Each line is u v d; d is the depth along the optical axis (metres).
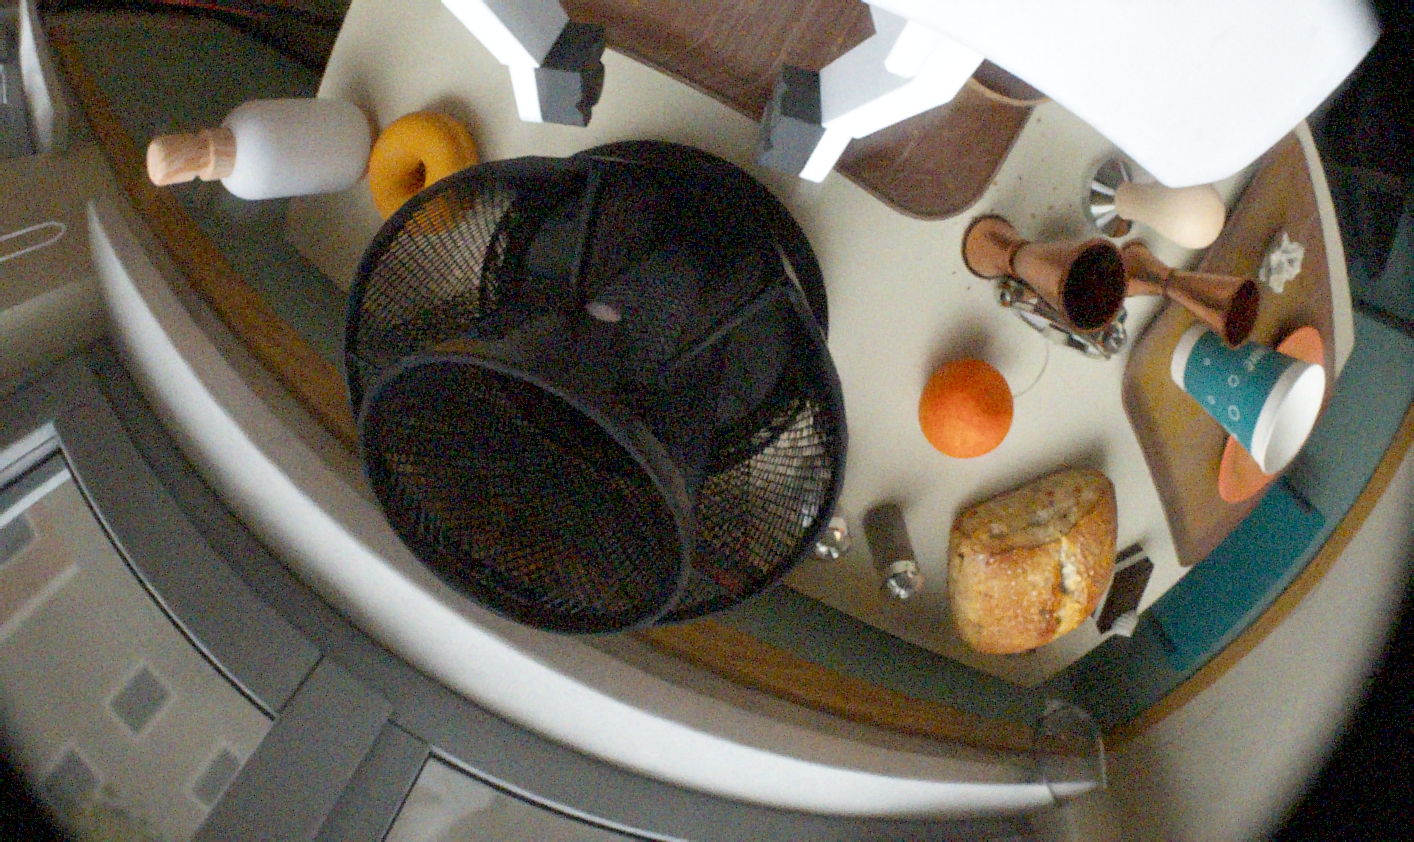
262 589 0.217
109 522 0.140
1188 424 0.241
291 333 0.309
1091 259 0.155
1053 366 0.262
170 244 0.264
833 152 0.078
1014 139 0.200
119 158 0.253
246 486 0.209
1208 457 0.244
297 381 0.282
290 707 0.160
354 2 0.248
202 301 0.276
